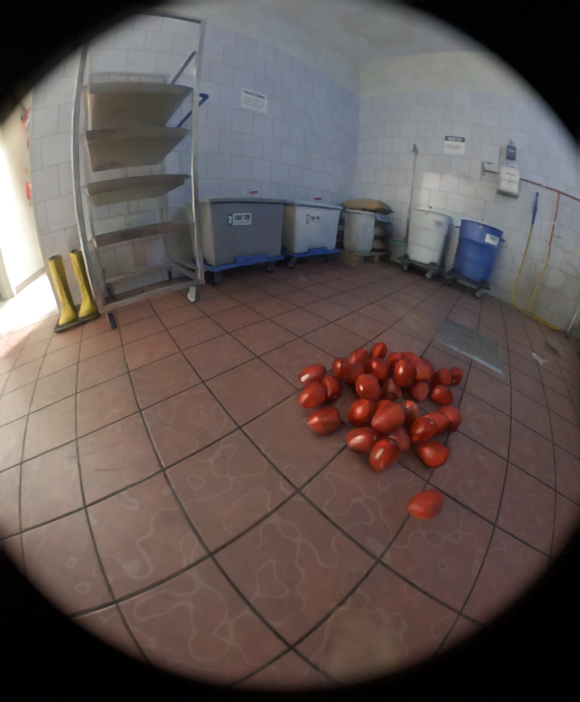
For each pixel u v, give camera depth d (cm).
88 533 22.1
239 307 107.7
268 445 45.7
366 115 185.1
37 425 38.0
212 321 94.5
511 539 19.0
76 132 38.1
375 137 193.2
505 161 101.3
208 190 140.0
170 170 115.3
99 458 36.4
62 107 46.7
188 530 28.3
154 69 66.8
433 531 26.6
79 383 55.3
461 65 76.9
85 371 60.6
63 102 45.1
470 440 42.8
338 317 101.5
